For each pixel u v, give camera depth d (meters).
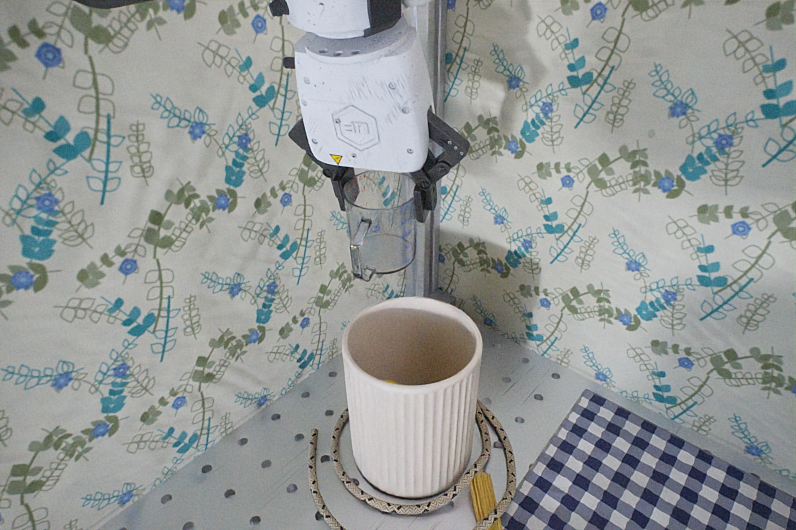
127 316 0.490
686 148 0.510
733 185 0.496
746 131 0.470
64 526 0.520
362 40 0.345
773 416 0.567
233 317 0.591
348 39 0.348
